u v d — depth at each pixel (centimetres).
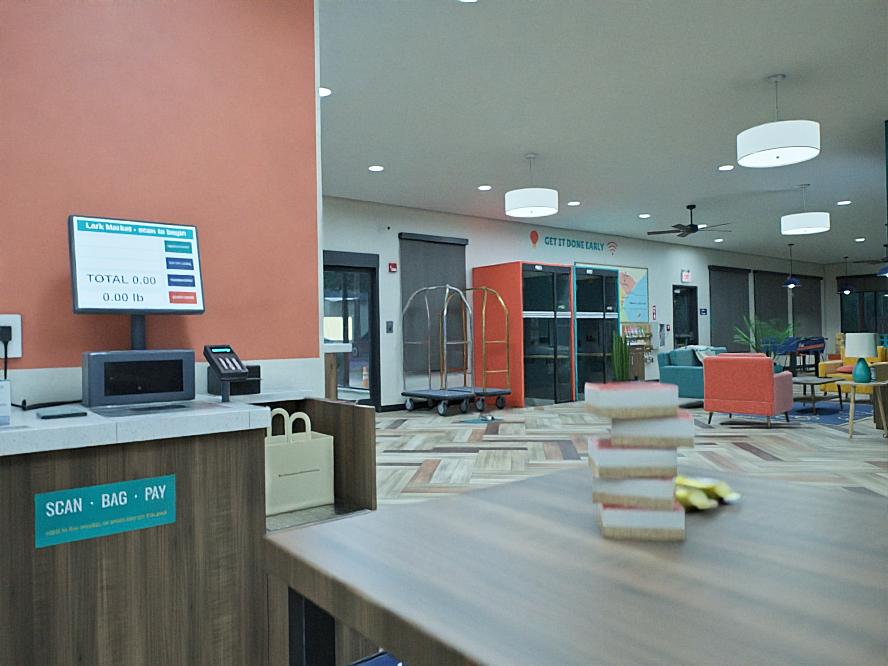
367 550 59.5
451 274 1007.1
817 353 1469.3
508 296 973.4
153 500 158.2
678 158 719.6
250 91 236.1
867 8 389.5
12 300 189.4
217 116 228.3
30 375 191.9
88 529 149.2
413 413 908.4
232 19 232.3
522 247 1113.9
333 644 64.4
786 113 576.1
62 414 158.5
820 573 52.0
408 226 962.3
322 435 211.8
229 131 230.9
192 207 222.3
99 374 183.8
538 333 1080.9
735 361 726.3
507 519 68.7
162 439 159.8
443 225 1004.5
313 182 251.5
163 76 217.0
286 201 244.2
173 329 217.7
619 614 45.1
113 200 206.8
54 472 145.2
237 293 231.7
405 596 48.8
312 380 249.8
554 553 57.8
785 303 1739.3
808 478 470.9
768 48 442.5
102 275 186.4
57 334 196.4
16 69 190.9
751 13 393.2
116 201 207.3
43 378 193.9
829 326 1903.0
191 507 163.9
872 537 60.7
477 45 430.3
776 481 83.9
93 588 149.7
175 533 161.3
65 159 198.5
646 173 785.1
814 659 38.5
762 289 1657.5
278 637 177.9
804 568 53.2
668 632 42.3
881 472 486.4
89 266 184.9
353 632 192.8
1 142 188.3
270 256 239.8
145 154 213.1
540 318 1077.1
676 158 719.5
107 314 187.2
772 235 1317.9
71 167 199.5
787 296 1747.6
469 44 428.6
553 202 677.9
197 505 164.8
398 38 418.2
